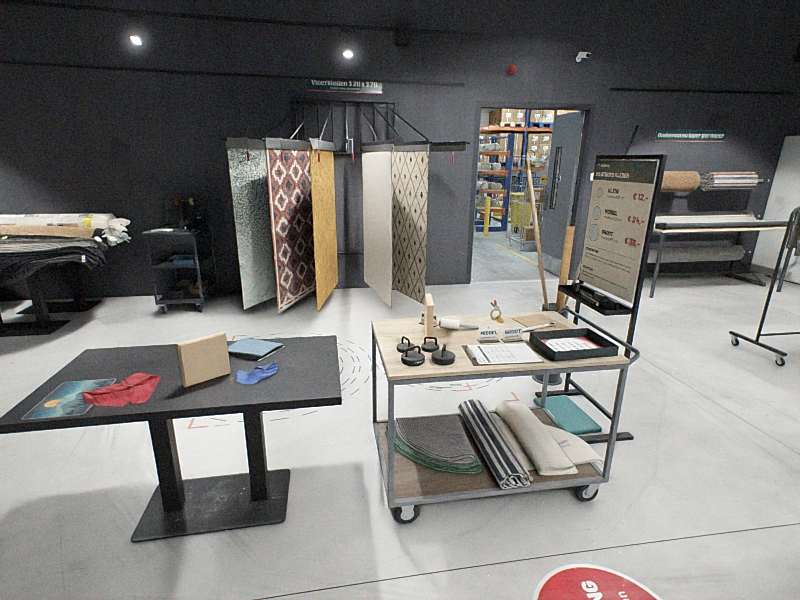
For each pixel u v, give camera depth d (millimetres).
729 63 6112
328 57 5263
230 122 5293
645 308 5439
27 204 5202
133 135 5168
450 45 5448
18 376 3629
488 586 1884
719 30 5955
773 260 6802
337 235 5904
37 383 3520
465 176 5958
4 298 5460
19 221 4904
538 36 5590
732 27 5973
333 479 2491
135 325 4725
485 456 2339
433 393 3411
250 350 2248
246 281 4774
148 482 2464
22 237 4477
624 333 4645
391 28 4532
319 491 2401
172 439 2166
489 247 9129
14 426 1675
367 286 6187
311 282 5531
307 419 3057
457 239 6204
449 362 1983
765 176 6725
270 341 2424
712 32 5947
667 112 6169
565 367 2016
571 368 2022
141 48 4936
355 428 2960
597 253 2914
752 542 2130
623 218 2651
